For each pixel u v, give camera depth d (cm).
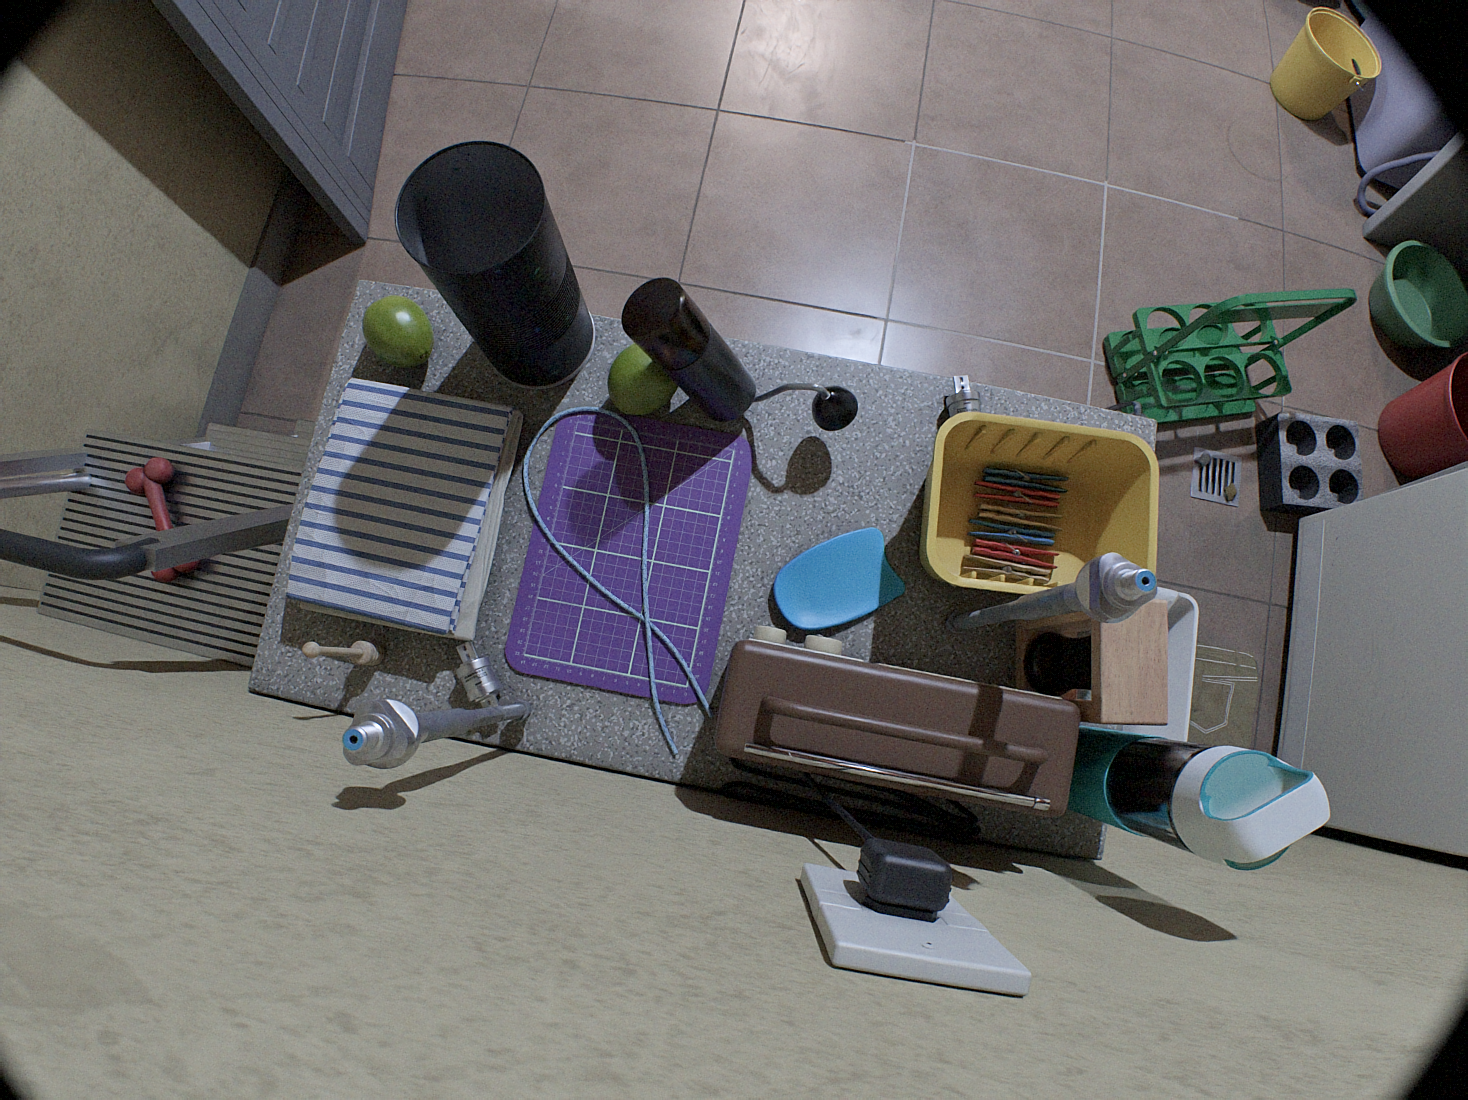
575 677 63.0
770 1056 19.5
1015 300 157.8
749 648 50.0
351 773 42.8
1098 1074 20.9
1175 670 124.3
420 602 60.4
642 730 62.6
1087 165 162.1
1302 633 140.2
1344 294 117.6
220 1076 13.3
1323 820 35.8
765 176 162.5
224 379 150.0
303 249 162.4
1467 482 104.6
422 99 167.1
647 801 53.1
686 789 61.6
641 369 60.9
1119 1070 21.3
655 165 163.4
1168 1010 27.2
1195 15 168.1
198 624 82.7
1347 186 161.2
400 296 63.6
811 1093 17.8
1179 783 41.2
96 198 108.8
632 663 63.0
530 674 63.4
